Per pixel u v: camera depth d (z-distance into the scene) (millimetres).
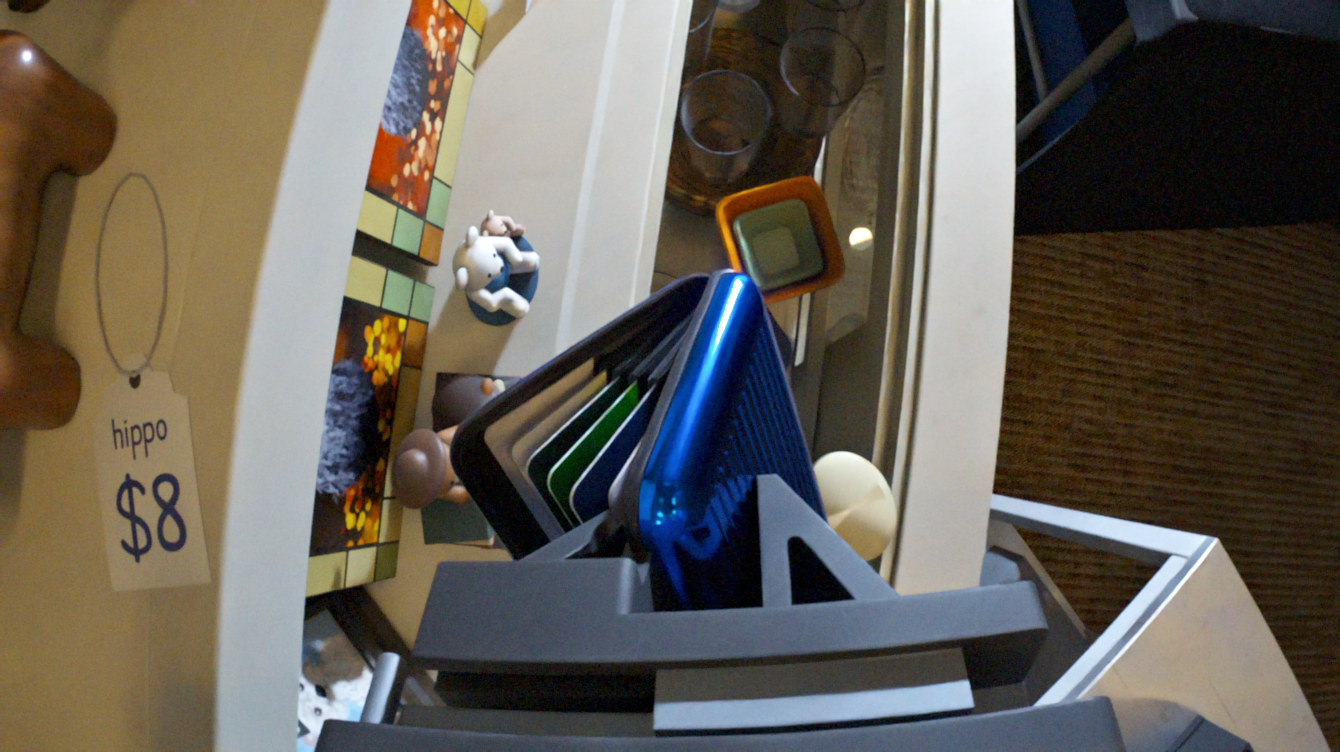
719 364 133
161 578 112
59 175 121
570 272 410
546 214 409
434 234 399
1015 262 1197
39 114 98
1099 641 505
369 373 354
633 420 139
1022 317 1188
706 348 135
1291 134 662
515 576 97
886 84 519
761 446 144
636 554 111
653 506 110
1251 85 547
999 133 435
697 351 135
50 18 126
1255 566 1126
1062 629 832
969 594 83
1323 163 755
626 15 451
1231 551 1132
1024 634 79
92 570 114
